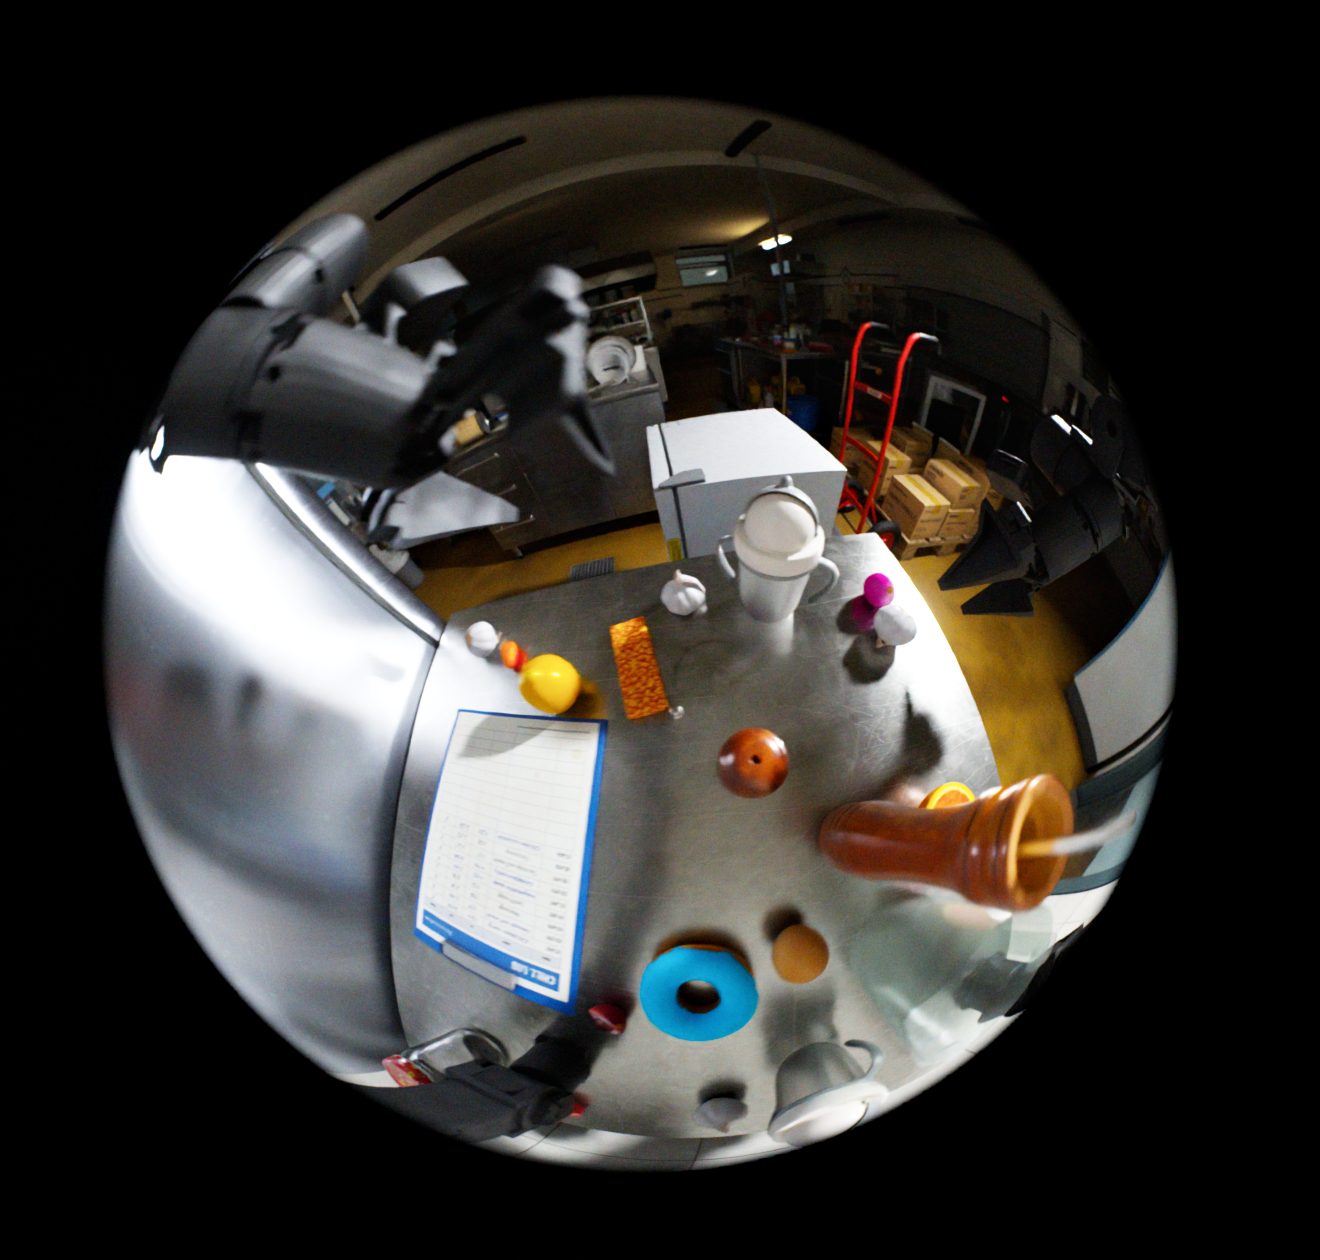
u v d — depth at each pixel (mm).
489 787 284
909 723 218
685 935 174
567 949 176
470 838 253
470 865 235
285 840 136
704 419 803
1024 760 566
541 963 169
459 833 258
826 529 655
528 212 1084
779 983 127
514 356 62
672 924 182
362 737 290
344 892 175
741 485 573
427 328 86
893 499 1218
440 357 70
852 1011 83
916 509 1065
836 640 288
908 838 93
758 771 205
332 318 1031
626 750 283
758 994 125
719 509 628
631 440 1371
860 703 245
